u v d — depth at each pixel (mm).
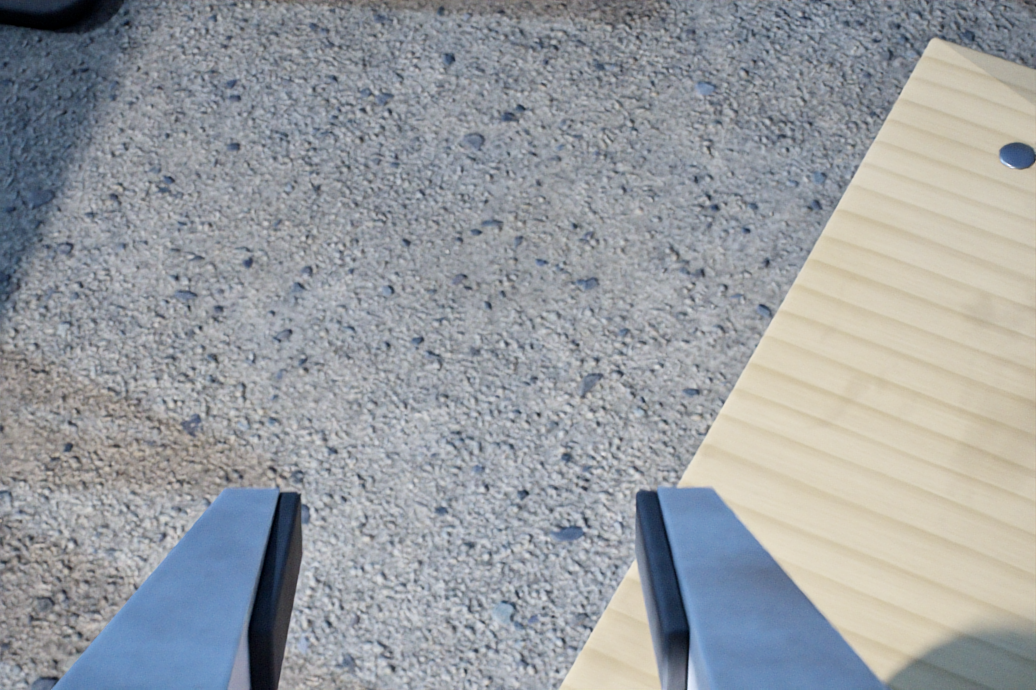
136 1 1992
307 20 1963
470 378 1682
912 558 589
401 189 1818
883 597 581
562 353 1695
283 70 1920
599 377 1678
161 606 172
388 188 1819
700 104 1871
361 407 1667
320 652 1524
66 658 1527
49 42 1960
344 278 1755
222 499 198
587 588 1551
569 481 1614
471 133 1858
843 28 1930
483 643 1524
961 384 628
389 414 1662
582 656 573
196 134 1871
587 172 1822
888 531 595
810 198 1794
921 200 676
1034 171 683
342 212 1803
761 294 1727
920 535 594
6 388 1693
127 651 163
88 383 1693
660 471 1617
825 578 586
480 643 1525
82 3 1969
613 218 1787
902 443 615
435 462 1630
